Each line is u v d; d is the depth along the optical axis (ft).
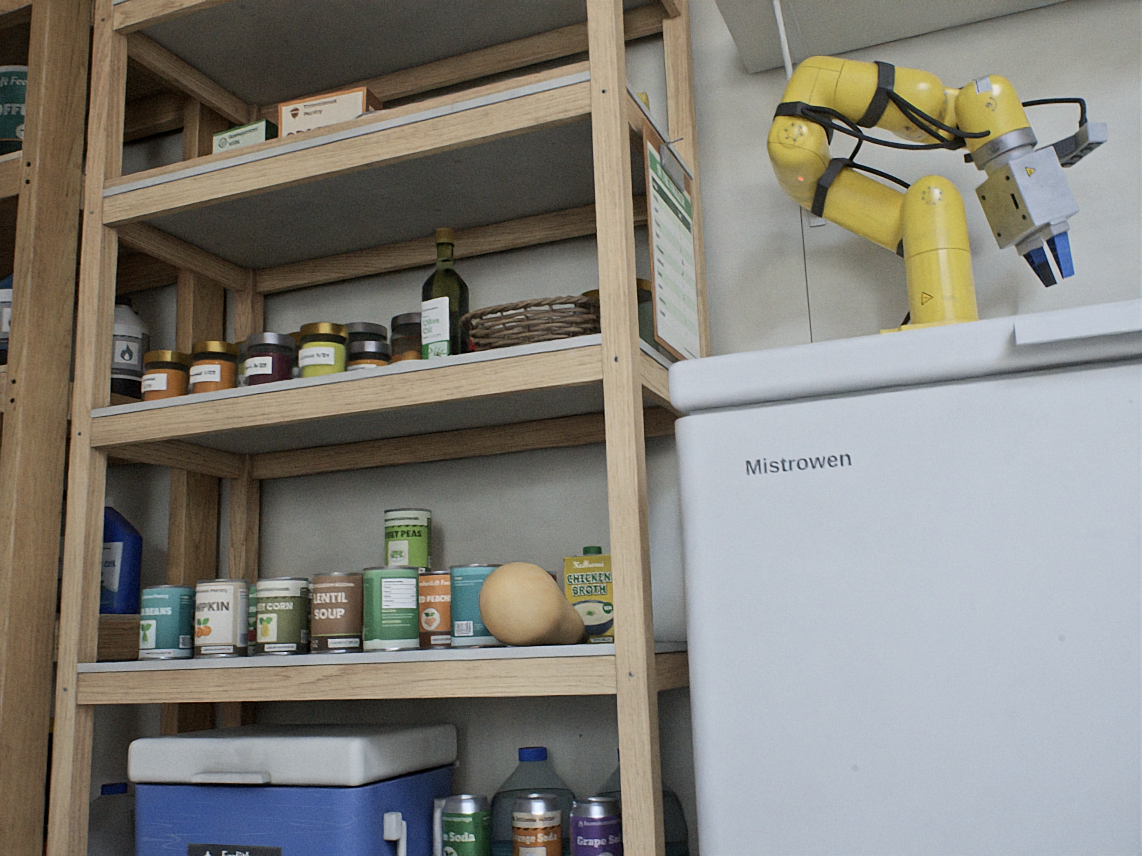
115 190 5.584
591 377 4.386
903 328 4.282
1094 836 2.987
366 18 6.046
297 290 6.799
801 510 3.446
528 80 4.748
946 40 5.499
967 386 3.319
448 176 5.522
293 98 6.885
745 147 5.816
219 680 4.820
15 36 6.556
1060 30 5.293
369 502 6.329
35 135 5.689
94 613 5.266
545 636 4.345
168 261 6.148
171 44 6.230
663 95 6.058
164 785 5.027
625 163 4.544
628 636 4.129
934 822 3.145
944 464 3.306
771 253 5.657
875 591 3.318
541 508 5.905
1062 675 3.085
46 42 5.790
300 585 5.155
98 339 5.480
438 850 5.098
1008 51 5.371
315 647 4.900
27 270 5.536
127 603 6.232
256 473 6.480
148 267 7.052
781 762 3.336
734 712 3.417
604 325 4.393
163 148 7.453
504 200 5.844
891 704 3.245
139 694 4.975
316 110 6.035
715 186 5.843
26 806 5.163
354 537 6.326
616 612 4.164
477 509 6.052
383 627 4.630
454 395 4.615
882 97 4.537
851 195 4.955
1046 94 5.265
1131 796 2.970
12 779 5.108
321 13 5.983
